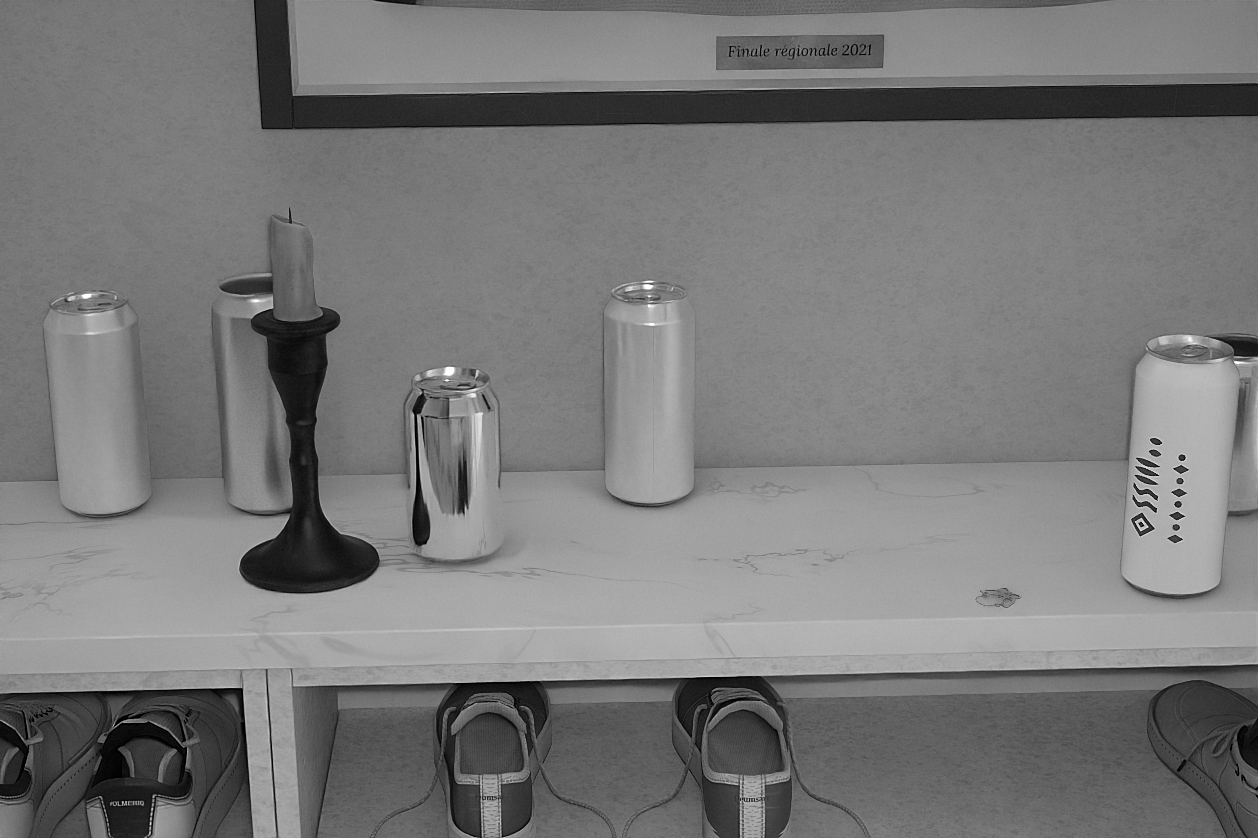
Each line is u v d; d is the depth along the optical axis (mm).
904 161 1599
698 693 1644
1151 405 1393
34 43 1544
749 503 1596
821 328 1639
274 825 1441
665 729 1678
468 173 1588
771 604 1426
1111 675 1733
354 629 1393
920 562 1491
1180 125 1598
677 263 1618
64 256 1597
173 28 1545
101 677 1401
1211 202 1619
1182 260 1633
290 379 1426
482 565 1490
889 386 1657
